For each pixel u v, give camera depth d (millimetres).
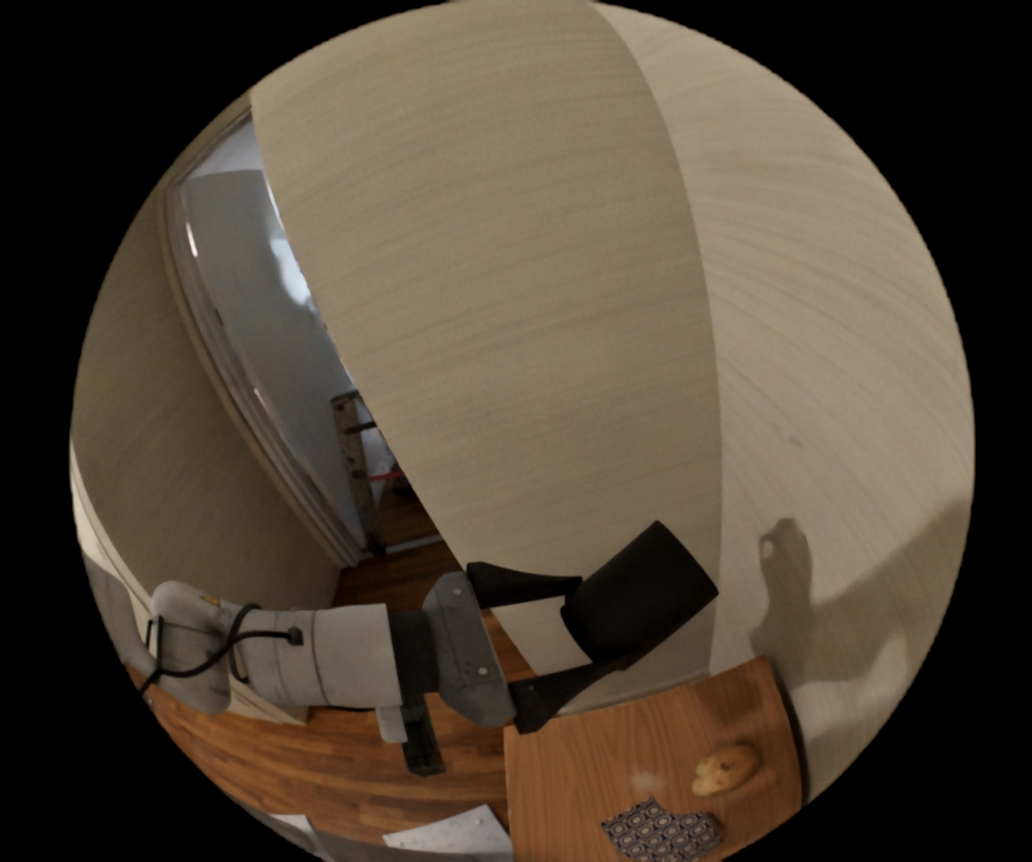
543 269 408
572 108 308
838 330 214
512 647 1279
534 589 334
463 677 236
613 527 616
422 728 293
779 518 401
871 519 219
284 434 1543
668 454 549
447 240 384
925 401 135
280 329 1616
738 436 474
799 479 336
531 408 498
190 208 933
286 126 275
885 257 129
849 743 189
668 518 616
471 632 268
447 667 240
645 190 361
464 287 413
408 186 347
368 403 479
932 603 120
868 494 221
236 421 1378
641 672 919
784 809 223
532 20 225
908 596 161
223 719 1169
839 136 93
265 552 1375
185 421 1096
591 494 577
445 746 1028
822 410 268
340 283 396
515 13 213
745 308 350
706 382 491
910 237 89
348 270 390
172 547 904
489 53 260
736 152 231
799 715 356
